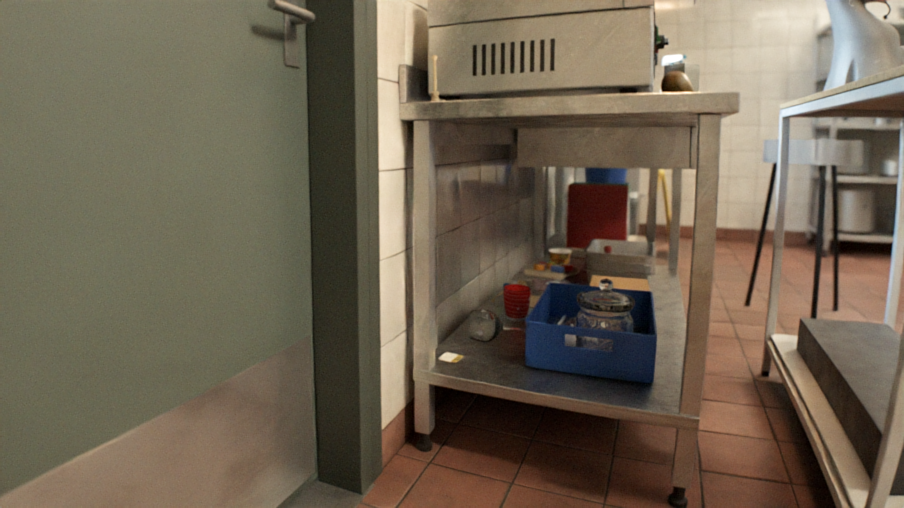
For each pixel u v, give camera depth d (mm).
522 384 1215
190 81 833
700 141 993
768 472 1155
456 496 1146
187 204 838
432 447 1338
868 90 873
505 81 1196
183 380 840
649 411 1070
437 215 1498
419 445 1331
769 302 1649
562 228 3101
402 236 1293
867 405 953
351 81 1063
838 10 1328
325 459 1185
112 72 707
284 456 1085
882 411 921
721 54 3988
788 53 3776
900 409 677
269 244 1023
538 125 1691
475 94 1237
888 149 3525
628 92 1106
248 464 984
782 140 1592
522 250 2494
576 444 1341
